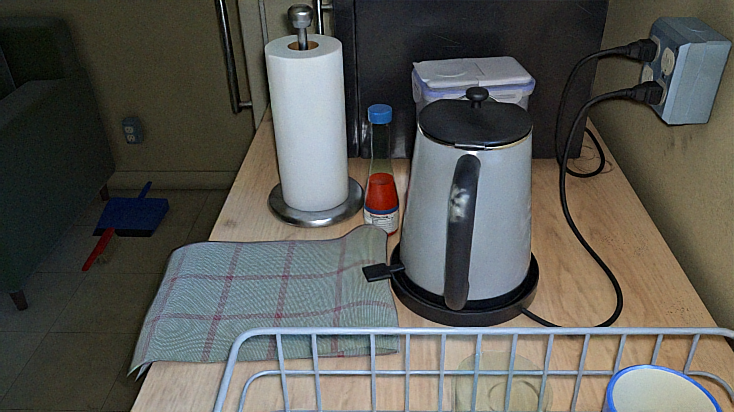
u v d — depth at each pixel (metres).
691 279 0.774
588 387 0.603
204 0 2.253
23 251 1.964
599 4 0.834
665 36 0.727
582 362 0.516
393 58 0.889
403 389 0.607
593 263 0.767
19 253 1.943
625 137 1.002
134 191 2.706
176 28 2.316
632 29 0.973
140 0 2.262
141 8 2.279
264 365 0.637
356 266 0.733
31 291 2.146
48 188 2.102
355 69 0.902
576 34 0.858
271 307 0.704
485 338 0.663
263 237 0.831
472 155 0.586
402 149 0.971
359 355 0.644
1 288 1.935
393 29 0.865
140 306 2.067
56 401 1.737
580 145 0.955
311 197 0.845
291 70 0.744
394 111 0.935
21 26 2.151
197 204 2.603
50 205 2.115
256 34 1.475
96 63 2.407
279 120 0.796
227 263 0.771
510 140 0.587
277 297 0.718
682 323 0.675
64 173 2.202
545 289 0.728
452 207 0.548
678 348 0.644
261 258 0.779
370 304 0.680
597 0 0.832
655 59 0.753
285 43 0.785
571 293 0.721
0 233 1.852
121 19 2.305
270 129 1.116
